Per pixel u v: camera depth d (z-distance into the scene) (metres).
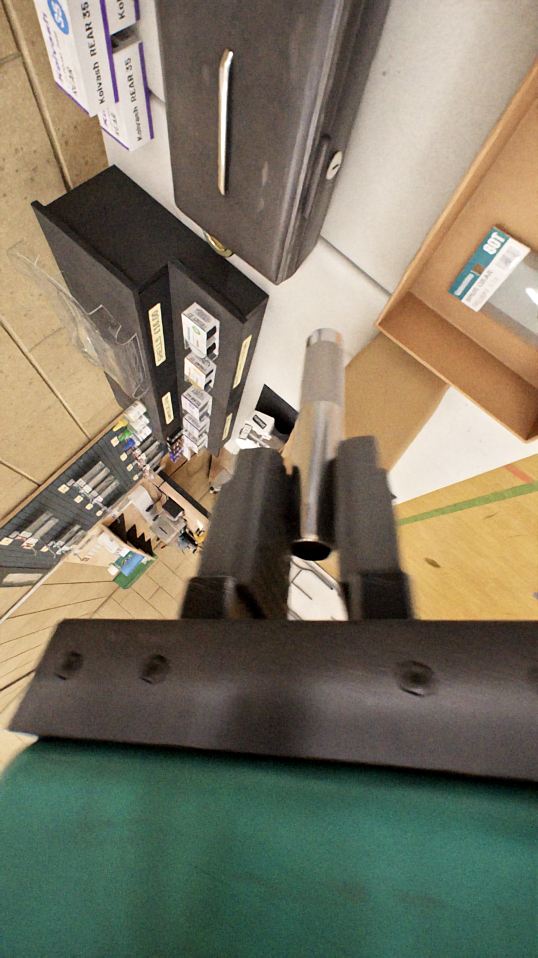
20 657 3.039
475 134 0.302
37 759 0.063
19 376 0.899
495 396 0.407
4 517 1.301
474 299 0.386
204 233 0.562
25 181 0.615
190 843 0.051
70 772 0.060
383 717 0.055
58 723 0.066
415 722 0.054
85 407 1.231
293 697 0.060
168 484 2.297
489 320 0.397
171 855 0.050
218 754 0.060
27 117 0.560
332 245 0.468
